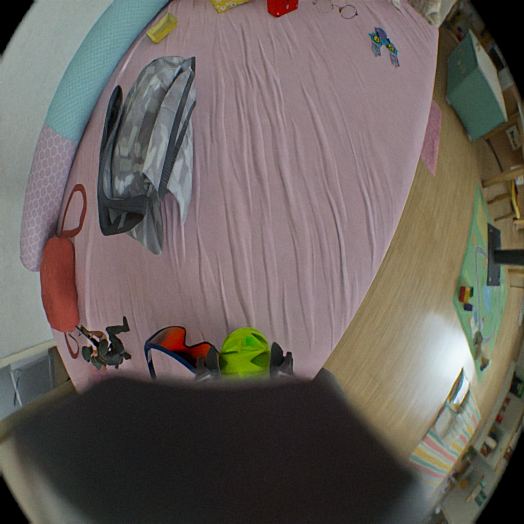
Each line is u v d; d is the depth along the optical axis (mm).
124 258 283
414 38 163
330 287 233
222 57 242
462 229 596
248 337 196
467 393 538
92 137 301
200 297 260
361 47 202
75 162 314
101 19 148
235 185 247
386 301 721
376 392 735
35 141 198
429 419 656
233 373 184
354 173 222
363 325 744
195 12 249
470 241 576
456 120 534
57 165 249
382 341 728
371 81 206
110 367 307
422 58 168
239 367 177
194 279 260
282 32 225
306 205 234
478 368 537
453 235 618
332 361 771
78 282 317
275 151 237
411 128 197
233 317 252
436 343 659
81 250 310
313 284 236
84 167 306
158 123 192
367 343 742
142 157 236
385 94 203
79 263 313
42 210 247
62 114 201
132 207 219
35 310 383
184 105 206
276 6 196
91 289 306
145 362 281
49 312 227
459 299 605
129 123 216
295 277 239
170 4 255
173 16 236
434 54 156
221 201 249
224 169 247
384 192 215
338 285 231
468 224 579
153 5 219
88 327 311
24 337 317
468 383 541
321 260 233
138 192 257
